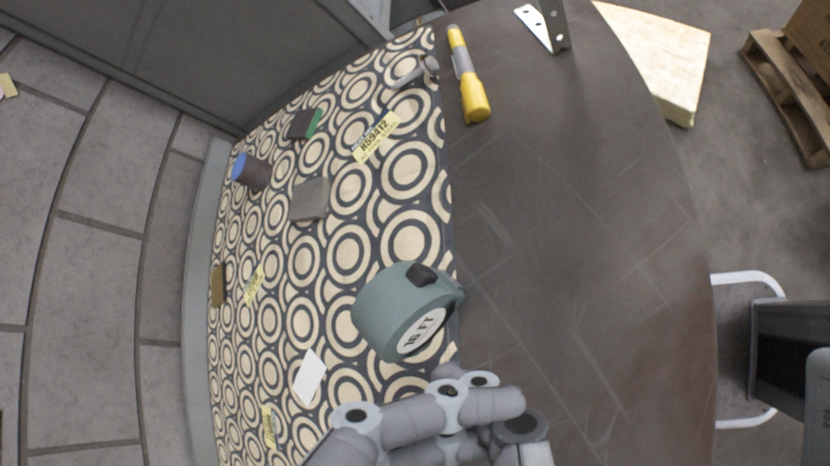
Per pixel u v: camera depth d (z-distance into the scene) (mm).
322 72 477
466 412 74
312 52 426
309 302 328
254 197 464
